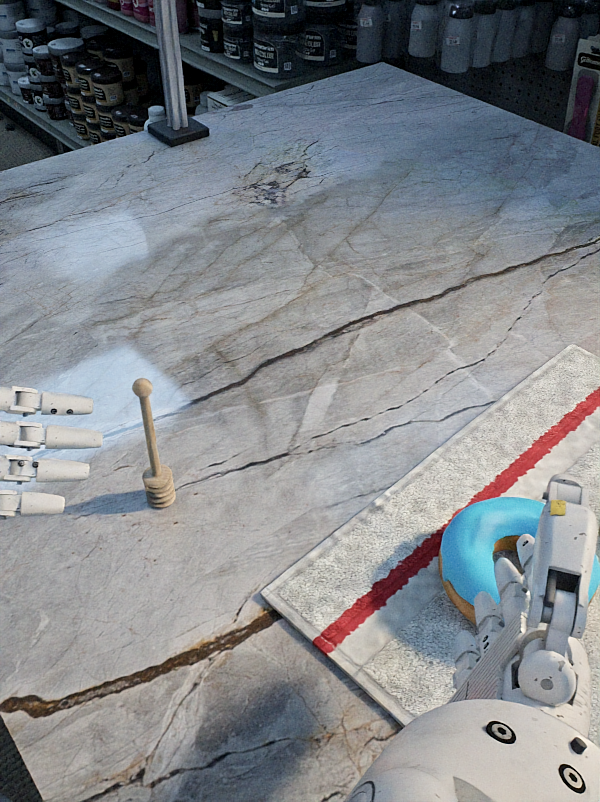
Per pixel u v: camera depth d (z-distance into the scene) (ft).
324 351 2.162
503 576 1.277
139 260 2.520
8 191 2.881
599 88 3.987
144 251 2.562
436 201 2.830
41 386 2.046
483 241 2.616
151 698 1.398
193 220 2.720
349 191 2.888
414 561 1.611
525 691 0.805
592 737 1.335
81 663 1.450
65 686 1.415
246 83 5.619
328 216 2.744
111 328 2.240
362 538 1.655
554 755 0.682
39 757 1.319
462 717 0.708
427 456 1.856
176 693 1.406
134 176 2.977
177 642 1.483
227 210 2.775
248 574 1.600
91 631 1.500
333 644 1.466
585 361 2.111
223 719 1.370
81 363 2.119
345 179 2.963
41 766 1.308
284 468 1.826
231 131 3.301
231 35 5.593
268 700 1.396
